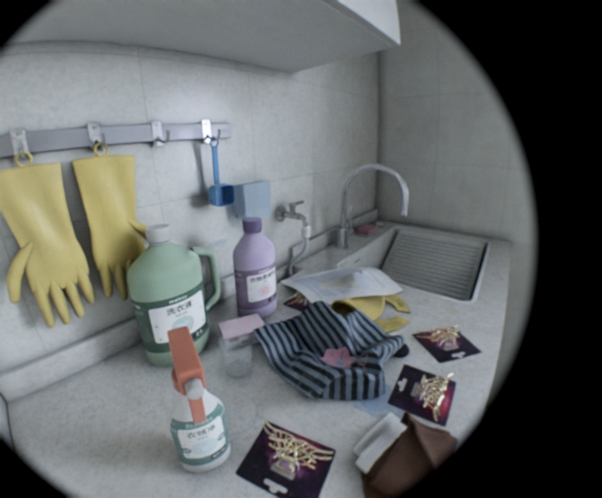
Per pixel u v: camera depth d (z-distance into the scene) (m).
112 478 0.309
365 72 1.066
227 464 0.329
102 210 0.465
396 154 1.216
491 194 0.956
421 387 0.405
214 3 0.356
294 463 0.308
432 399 0.375
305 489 0.286
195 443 0.295
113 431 0.382
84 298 0.512
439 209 1.136
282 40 0.517
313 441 0.348
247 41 0.513
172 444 0.361
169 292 0.469
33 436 0.362
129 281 0.462
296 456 0.313
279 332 0.550
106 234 0.478
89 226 0.460
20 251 0.391
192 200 0.634
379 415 0.371
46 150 0.414
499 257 0.814
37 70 0.382
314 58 0.640
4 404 0.410
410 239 1.175
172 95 0.549
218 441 0.311
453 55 0.896
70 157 0.449
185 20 0.401
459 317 0.559
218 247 0.716
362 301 0.663
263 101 0.719
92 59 0.434
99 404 0.433
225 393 0.446
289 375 0.462
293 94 0.793
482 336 0.487
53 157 0.431
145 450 0.352
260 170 0.763
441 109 1.013
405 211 0.824
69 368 0.496
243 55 0.595
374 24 0.443
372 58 1.090
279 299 0.722
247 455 0.338
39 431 0.373
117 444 0.361
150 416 0.409
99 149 0.467
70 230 0.436
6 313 0.422
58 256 0.426
